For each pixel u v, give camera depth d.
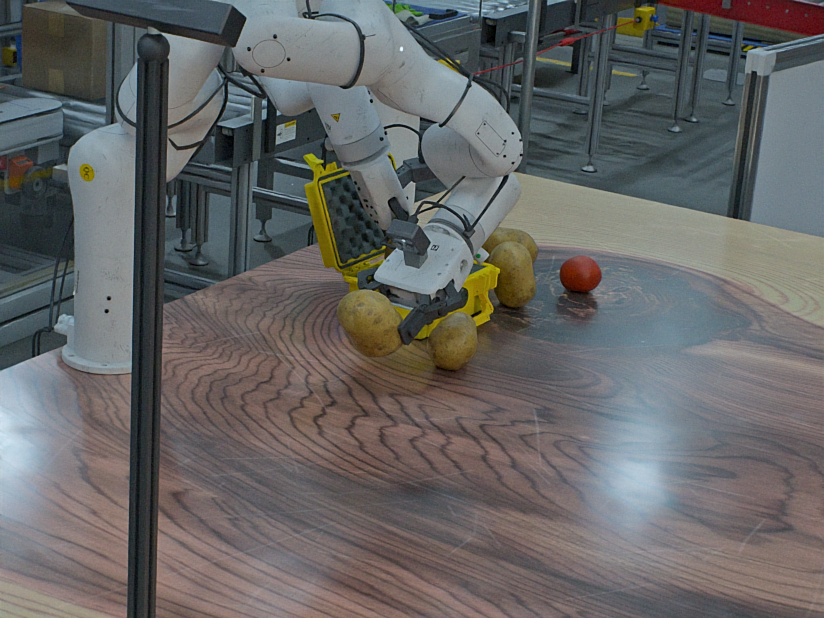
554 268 2.910
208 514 1.983
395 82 2.247
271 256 5.704
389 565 1.899
